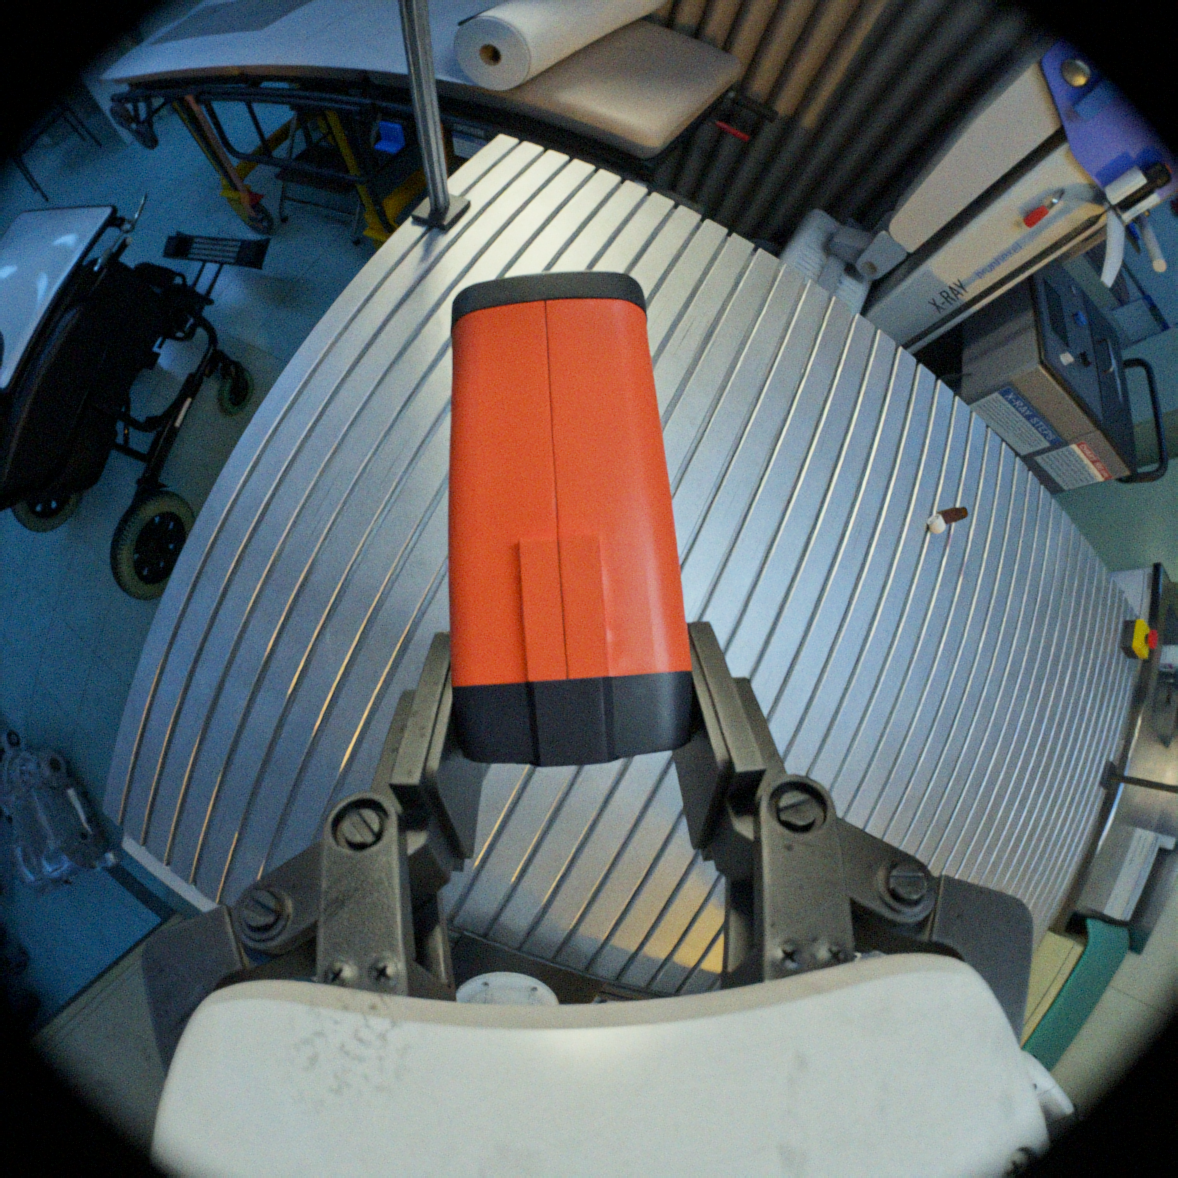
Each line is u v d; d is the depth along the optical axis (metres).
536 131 0.638
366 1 0.515
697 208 0.663
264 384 1.220
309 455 0.462
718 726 0.075
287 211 1.261
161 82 0.511
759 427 0.536
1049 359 0.577
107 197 1.121
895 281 0.824
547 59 0.479
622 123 0.559
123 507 1.120
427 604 0.482
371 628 0.461
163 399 1.161
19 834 0.723
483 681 0.075
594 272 0.082
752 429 0.534
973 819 0.549
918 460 0.585
